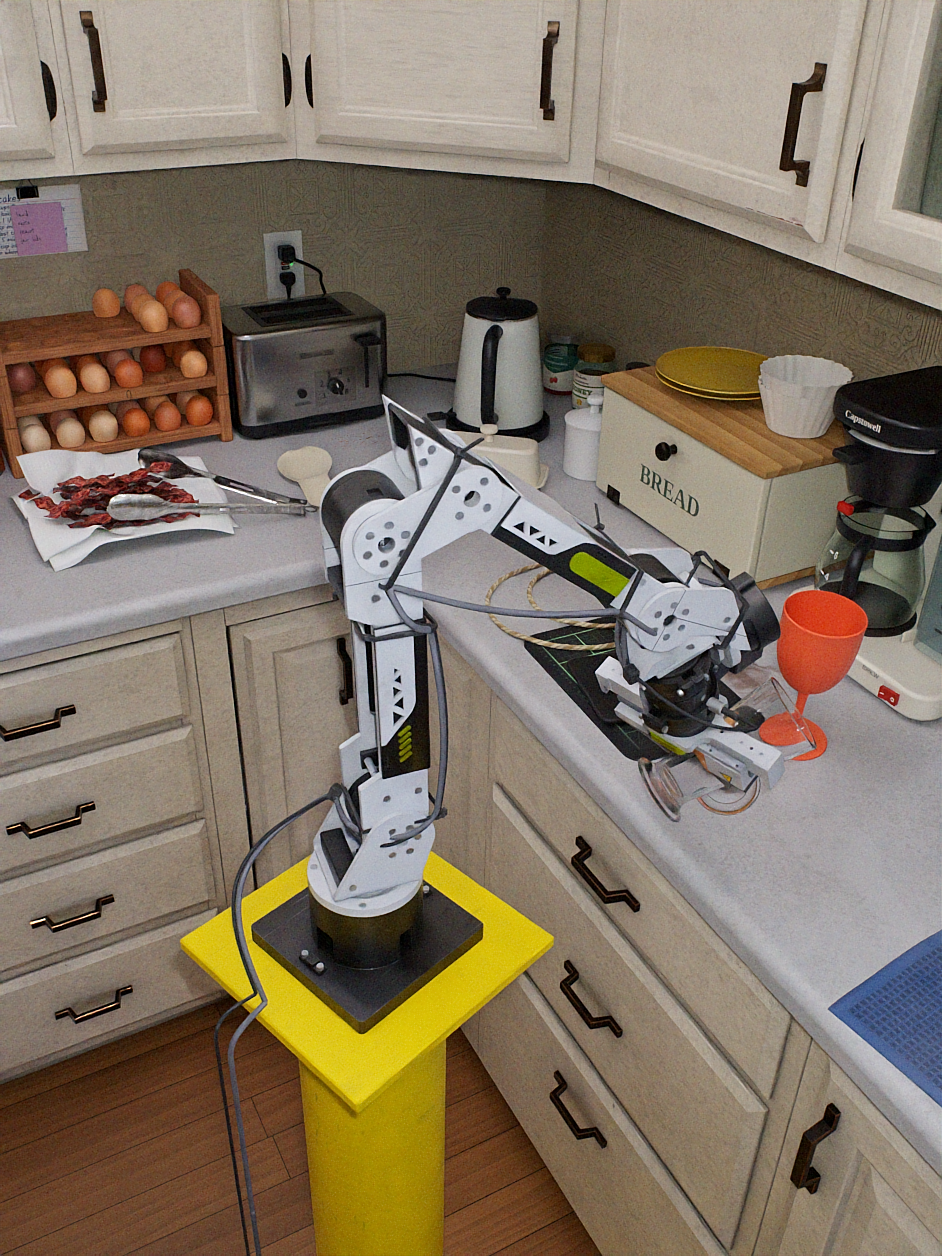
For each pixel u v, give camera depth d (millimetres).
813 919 1053
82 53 1432
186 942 972
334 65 1540
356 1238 1110
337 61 1538
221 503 1647
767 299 1734
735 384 1625
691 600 871
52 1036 1804
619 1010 1341
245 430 1922
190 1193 1770
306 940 958
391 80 1535
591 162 1528
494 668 1394
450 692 1632
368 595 768
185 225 1911
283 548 1623
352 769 910
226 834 1790
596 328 2157
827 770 1235
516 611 801
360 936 913
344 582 758
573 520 831
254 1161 1817
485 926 995
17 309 1850
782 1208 1152
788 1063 1081
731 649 920
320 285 2074
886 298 1534
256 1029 2027
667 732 990
